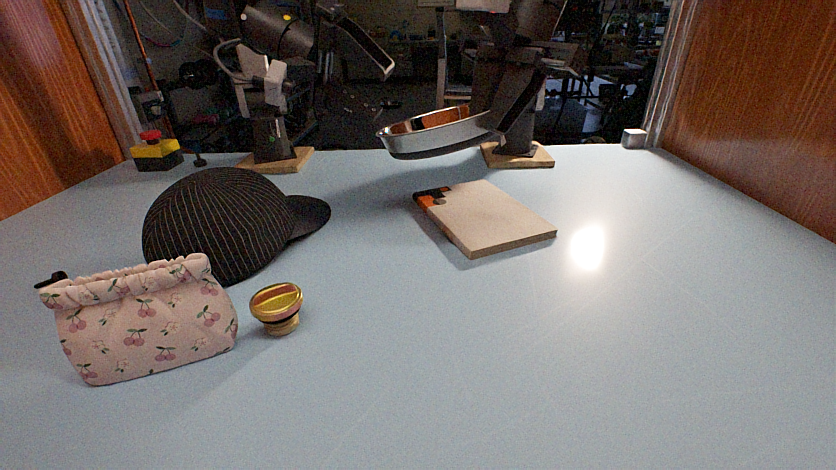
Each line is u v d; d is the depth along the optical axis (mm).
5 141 653
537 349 368
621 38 3147
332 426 304
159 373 355
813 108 542
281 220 506
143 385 343
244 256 462
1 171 646
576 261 497
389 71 444
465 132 408
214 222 436
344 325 404
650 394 322
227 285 465
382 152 918
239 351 376
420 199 642
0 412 323
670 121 858
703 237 540
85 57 805
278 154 833
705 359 353
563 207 635
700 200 645
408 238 559
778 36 593
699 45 763
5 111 654
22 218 651
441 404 319
